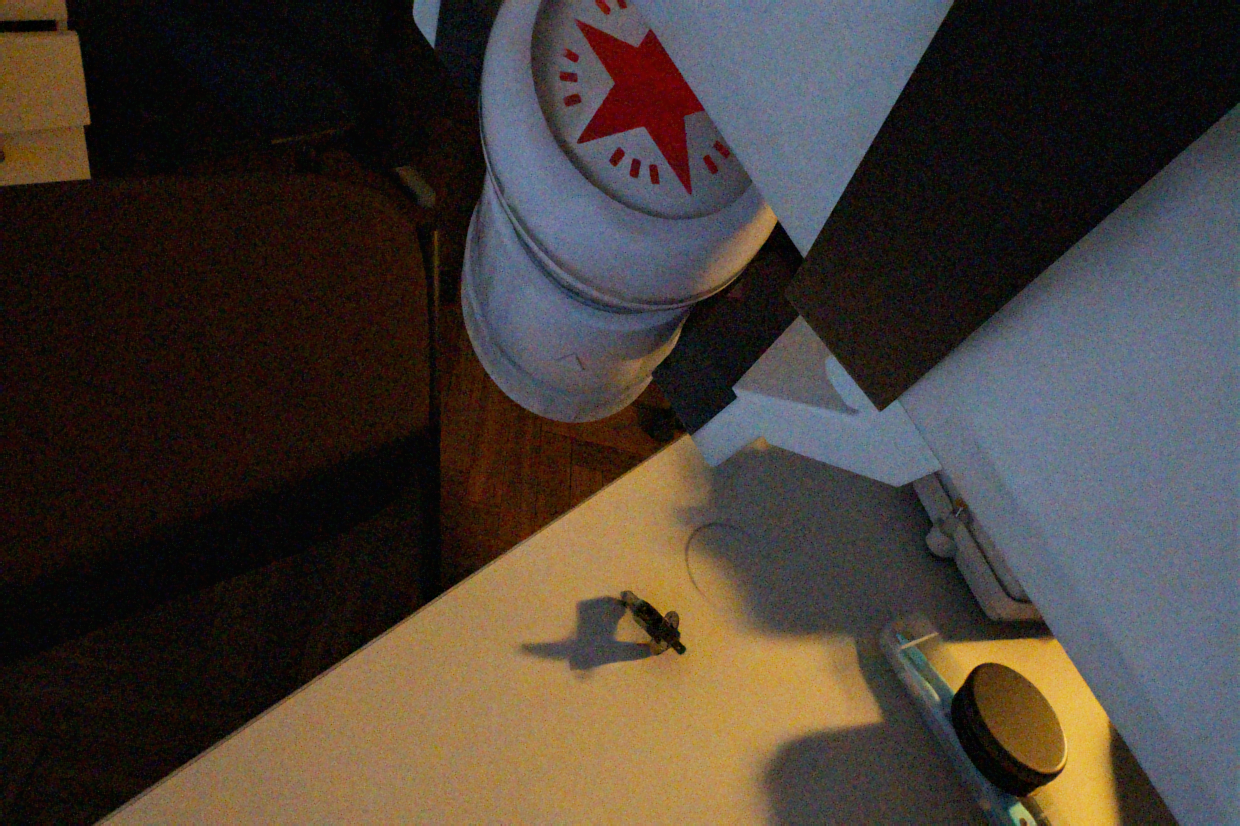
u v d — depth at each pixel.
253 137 1.985
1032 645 0.550
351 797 0.349
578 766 0.390
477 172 2.332
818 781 0.426
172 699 1.088
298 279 0.518
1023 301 0.052
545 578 0.460
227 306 0.494
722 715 0.435
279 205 0.497
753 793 0.409
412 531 1.398
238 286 0.494
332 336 0.547
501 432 1.633
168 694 1.091
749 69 0.059
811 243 0.064
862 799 0.427
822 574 0.533
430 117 1.369
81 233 0.430
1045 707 0.453
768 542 0.538
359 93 1.351
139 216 0.447
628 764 0.399
